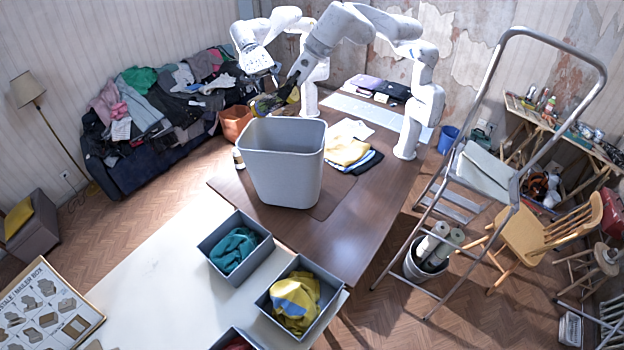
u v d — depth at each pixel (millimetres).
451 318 1094
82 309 480
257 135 879
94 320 502
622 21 599
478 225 1569
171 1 2022
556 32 1112
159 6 1944
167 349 501
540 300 1002
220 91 2346
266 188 830
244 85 2550
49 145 1545
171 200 1902
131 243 1556
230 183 1013
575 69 1138
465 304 1140
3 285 998
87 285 1228
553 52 1229
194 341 532
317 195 864
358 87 1663
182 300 627
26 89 1025
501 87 1817
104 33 1607
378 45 2516
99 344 460
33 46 1060
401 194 931
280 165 726
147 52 2128
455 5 1654
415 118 930
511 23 1383
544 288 1054
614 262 653
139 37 1956
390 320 1155
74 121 1721
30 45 1032
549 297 992
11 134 1146
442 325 1074
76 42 1406
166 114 1965
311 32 500
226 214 890
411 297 1244
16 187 1300
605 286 768
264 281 691
